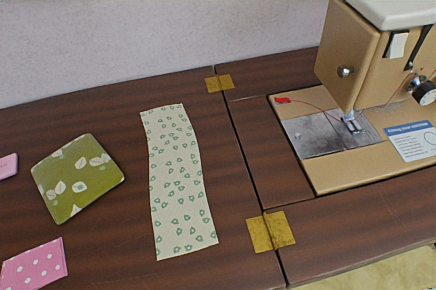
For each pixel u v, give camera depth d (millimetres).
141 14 428
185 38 477
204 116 430
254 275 281
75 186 344
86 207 342
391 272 550
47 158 378
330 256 287
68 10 394
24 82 466
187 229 316
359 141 378
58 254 301
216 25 470
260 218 318
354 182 339
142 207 337
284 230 308
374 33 230
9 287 282
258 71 494
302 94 445
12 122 452
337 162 359
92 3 396
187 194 344
